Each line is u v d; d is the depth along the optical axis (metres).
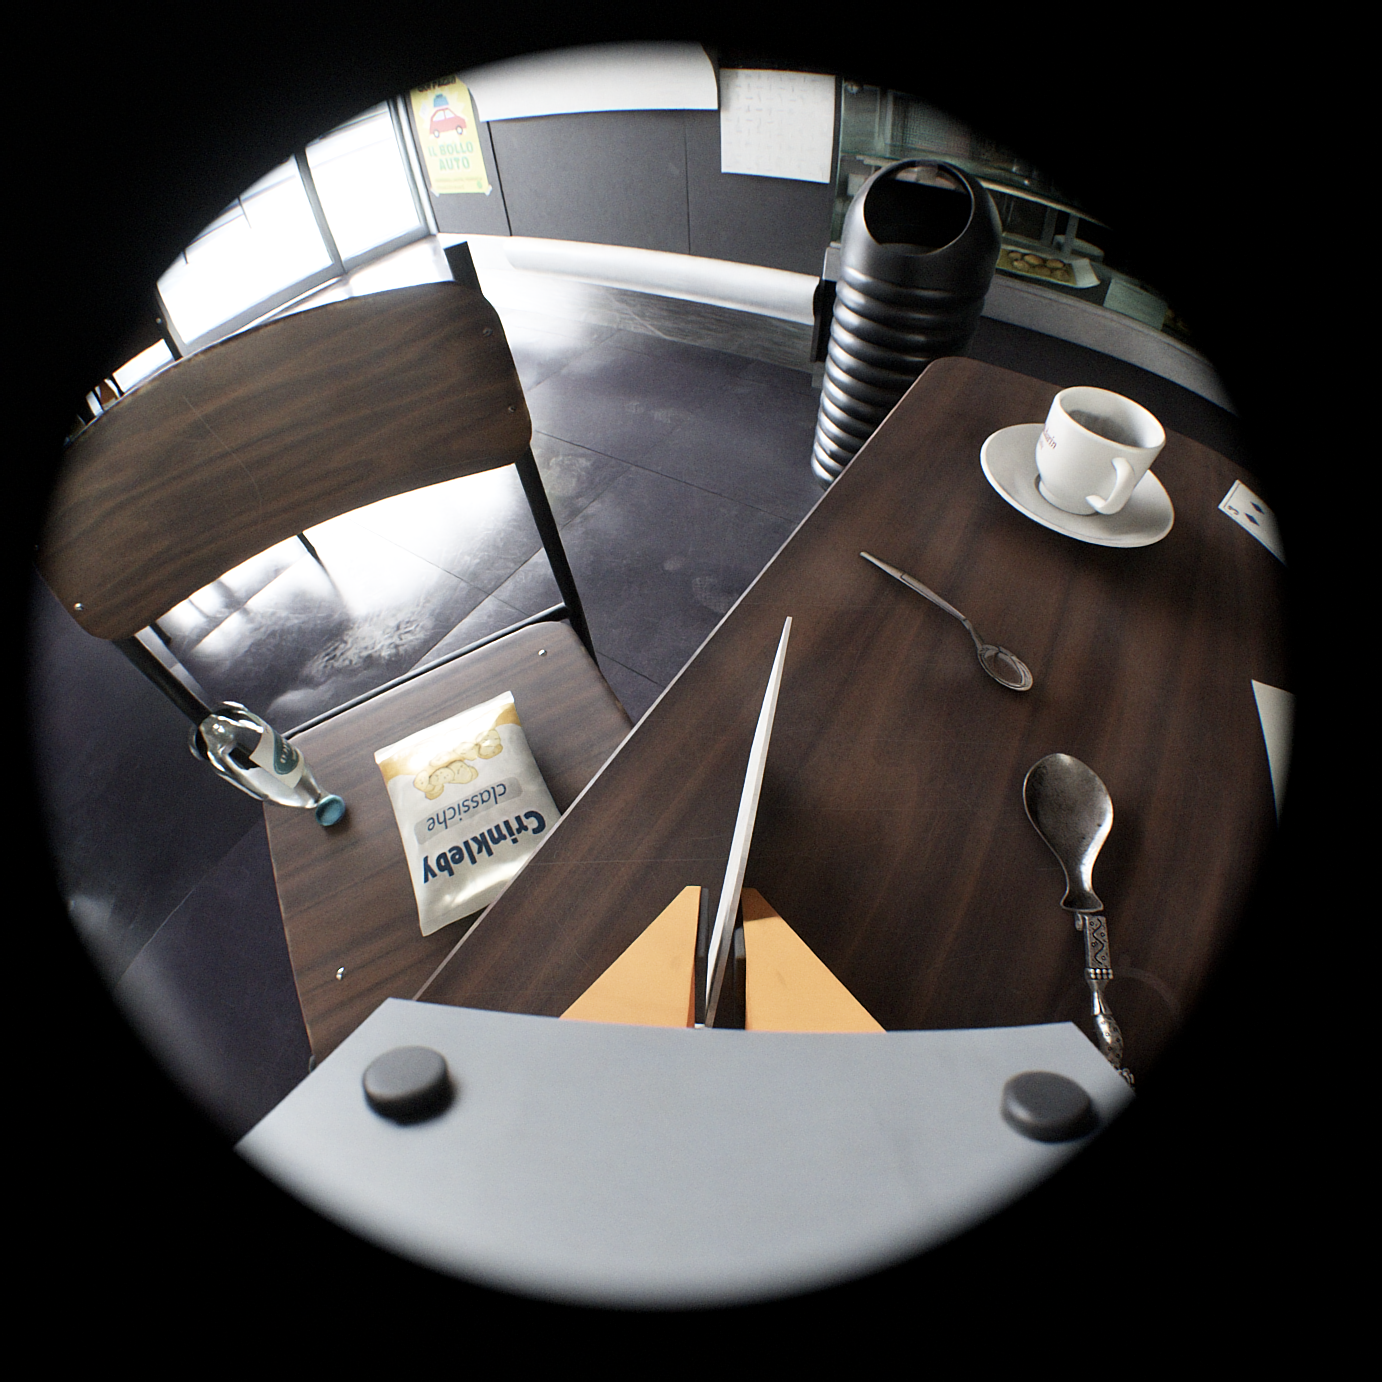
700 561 1.353
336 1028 0.430
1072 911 0.182
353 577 1.415
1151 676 0.235
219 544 0.462
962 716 0.232
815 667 0.252
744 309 1.676
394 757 0.536
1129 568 0.274
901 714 0.235
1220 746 0.212
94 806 1.072
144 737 1.172
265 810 0.552
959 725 0.230
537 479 0.574
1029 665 0.244
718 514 1.447
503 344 0.467
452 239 2.101
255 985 0.857
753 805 0.126
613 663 1.194
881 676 0.247
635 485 1.542
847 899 0.194
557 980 0.186
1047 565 0.278
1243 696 0.224
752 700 0.244
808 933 0.189
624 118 1.416
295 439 0.447
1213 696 0.226
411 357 0.444
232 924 0.919
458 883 0.459
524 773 0.508
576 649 0.644
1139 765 0.212
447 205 1.992
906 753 0.225
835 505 0.314
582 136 1.523
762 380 1.830
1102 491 0.265
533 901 0.202
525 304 2.312
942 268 0.925
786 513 1.431
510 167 1.732
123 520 0.400
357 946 0.469
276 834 0.535
